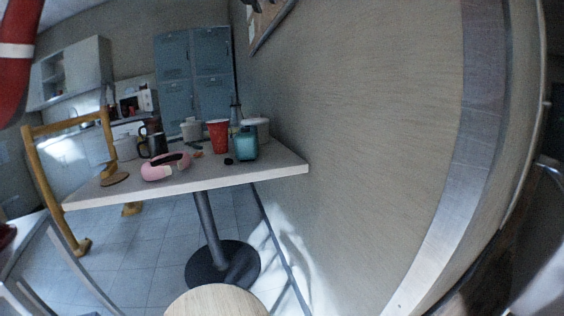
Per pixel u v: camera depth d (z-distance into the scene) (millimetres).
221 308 392
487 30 69
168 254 1101
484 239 280
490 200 148
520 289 229
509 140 116
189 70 1775
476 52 87
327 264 466
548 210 234
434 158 162
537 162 1802
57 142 1391
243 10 1048
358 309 327
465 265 275
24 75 169
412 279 194
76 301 611
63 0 852
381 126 234
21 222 223
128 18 1585
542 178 346
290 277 902
